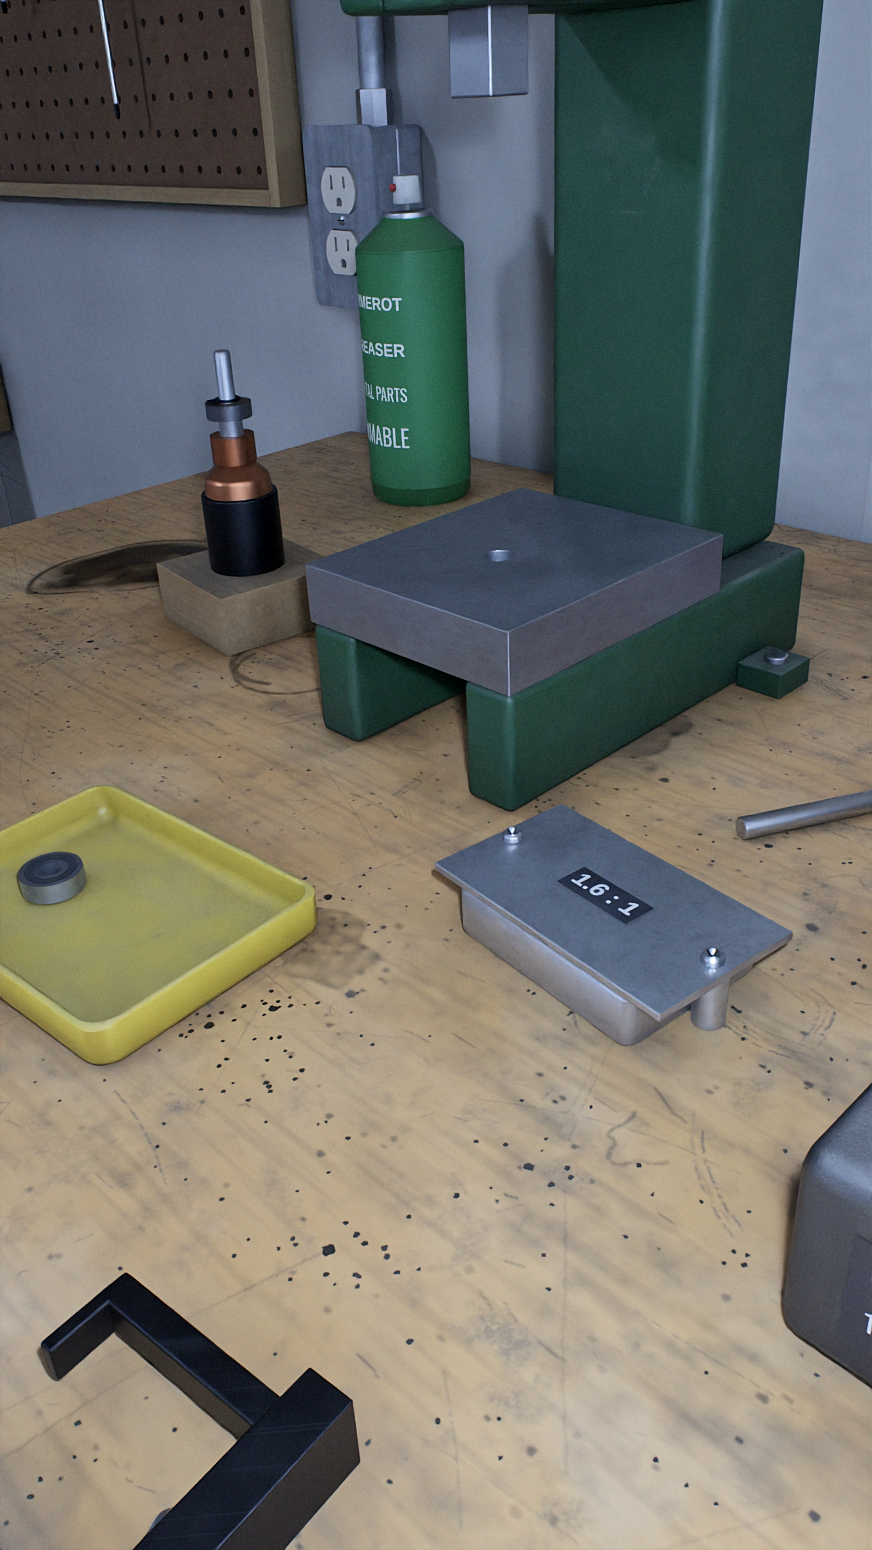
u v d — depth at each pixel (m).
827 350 0.679
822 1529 0.232
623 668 0.479
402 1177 0.311
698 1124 0.322
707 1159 0.311
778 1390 0.256
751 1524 0.233
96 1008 0.370
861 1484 0.239
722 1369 0.261
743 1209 0.297
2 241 1.274
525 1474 0.244
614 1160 0.313
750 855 0.430
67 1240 0.299
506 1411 0.255
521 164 0.778
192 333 1.097
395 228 0.729
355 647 0.494
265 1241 0.296
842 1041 0.346
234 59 0.893
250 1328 0.275
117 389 1.222
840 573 0.659
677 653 0.504
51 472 1.388
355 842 0.450
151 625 0.643
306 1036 0.359
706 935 0.357
